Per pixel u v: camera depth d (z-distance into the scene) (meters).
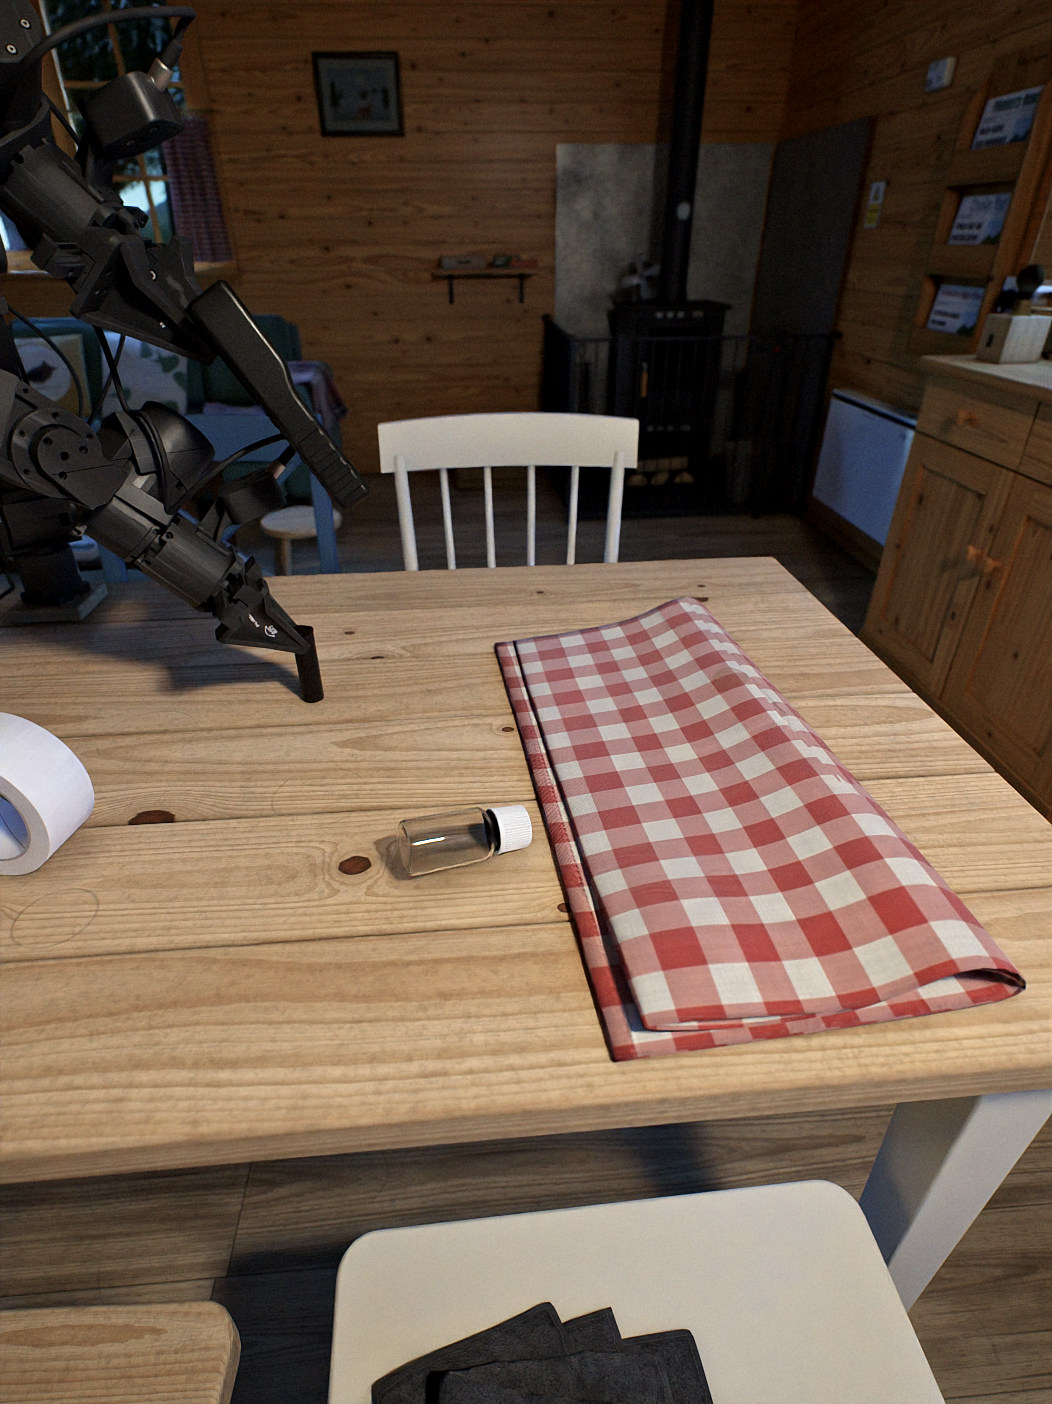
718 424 4.263
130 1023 0.431
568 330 3.952
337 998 0.444
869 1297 0.562
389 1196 1.046
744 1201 0.619
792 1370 0.527
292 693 0.743
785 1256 0.585
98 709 0.721
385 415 4.133
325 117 3.434
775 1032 0.418
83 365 3.525
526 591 0.951
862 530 2.856
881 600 2.217
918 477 2.016
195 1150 0.381
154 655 0.814
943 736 0.668
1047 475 1.567
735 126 3.570
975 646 1.815
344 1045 0.418
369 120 3.452
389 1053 0.414
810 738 0.595
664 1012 0.414
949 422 1.872
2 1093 0.397
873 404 2.744
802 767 0.564
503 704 0.721
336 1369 0.530
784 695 0.731
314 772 0.632
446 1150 1.098
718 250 3.810
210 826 0.576
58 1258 0.986
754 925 0.461
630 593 0.942
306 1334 0.915
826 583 2.865
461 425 1.290
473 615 0.893
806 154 3.298
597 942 0.470
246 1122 0.382
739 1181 1.058
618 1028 0.420
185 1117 0.385
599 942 0.470
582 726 0.668
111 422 0.589
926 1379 0.522
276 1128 0.380
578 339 3.068
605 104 3.490
